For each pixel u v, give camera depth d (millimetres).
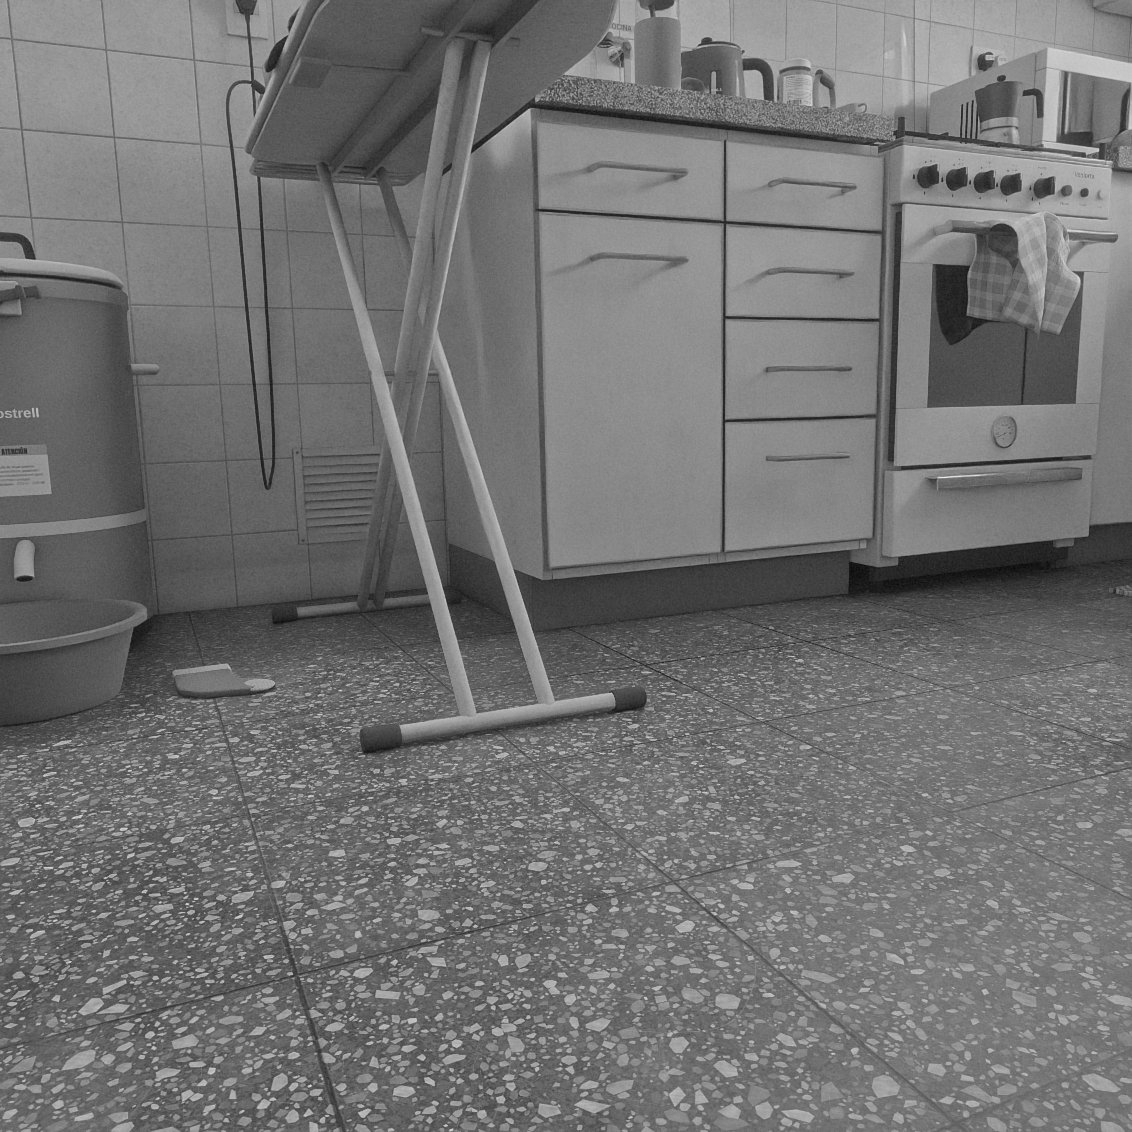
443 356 1506
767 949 700
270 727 1220
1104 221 1998
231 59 1843
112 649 1320
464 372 1933
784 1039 601
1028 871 806
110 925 753
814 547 1874
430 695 1342
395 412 1517
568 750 1115
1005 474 1943
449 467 2081
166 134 1816
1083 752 1072
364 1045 604
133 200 1809
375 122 1411
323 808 967
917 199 1804
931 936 712
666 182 1617
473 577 1995
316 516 2021
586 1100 552
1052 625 1670
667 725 1194
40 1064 593
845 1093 553
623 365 1631
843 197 1765
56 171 1753
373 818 940
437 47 1126
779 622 1740
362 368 2025
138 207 1814
